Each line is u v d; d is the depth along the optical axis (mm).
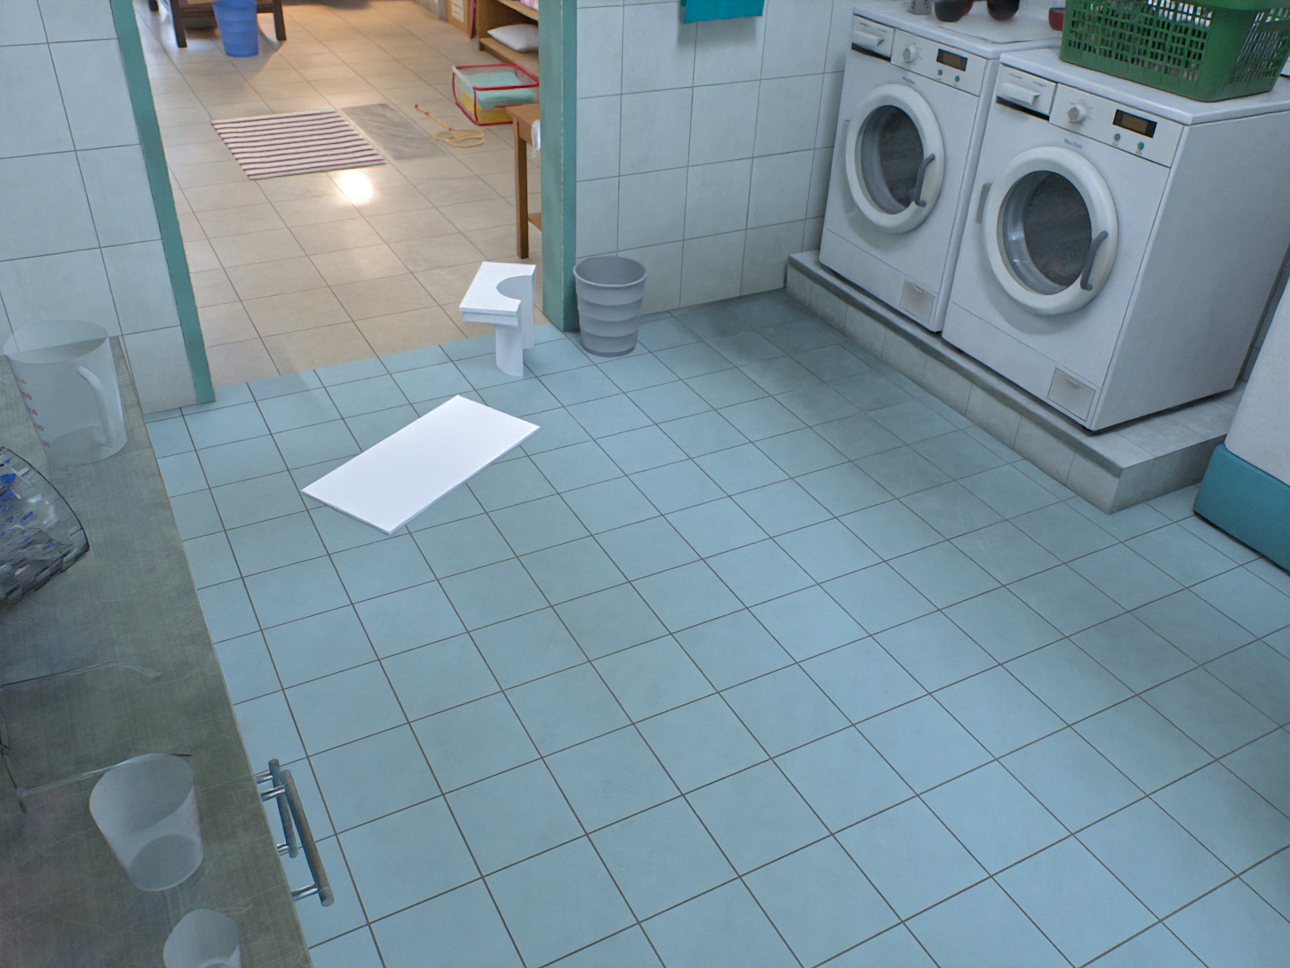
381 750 2120
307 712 2193
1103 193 2641
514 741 2152
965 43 2941
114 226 2808
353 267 3996
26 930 857
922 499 2904
